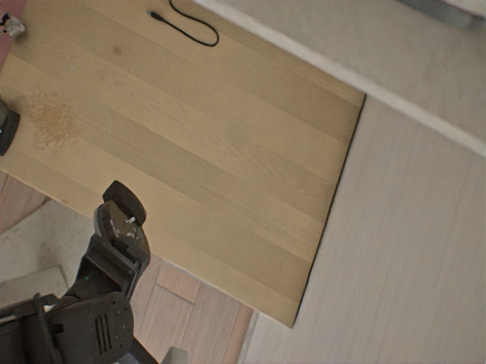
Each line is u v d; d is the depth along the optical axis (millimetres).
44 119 929
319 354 649
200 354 1779
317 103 932
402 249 461
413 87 265
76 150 925
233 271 910
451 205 382
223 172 923
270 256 912
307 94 933
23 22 941
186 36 940
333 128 929
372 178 672
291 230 916
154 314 1789
